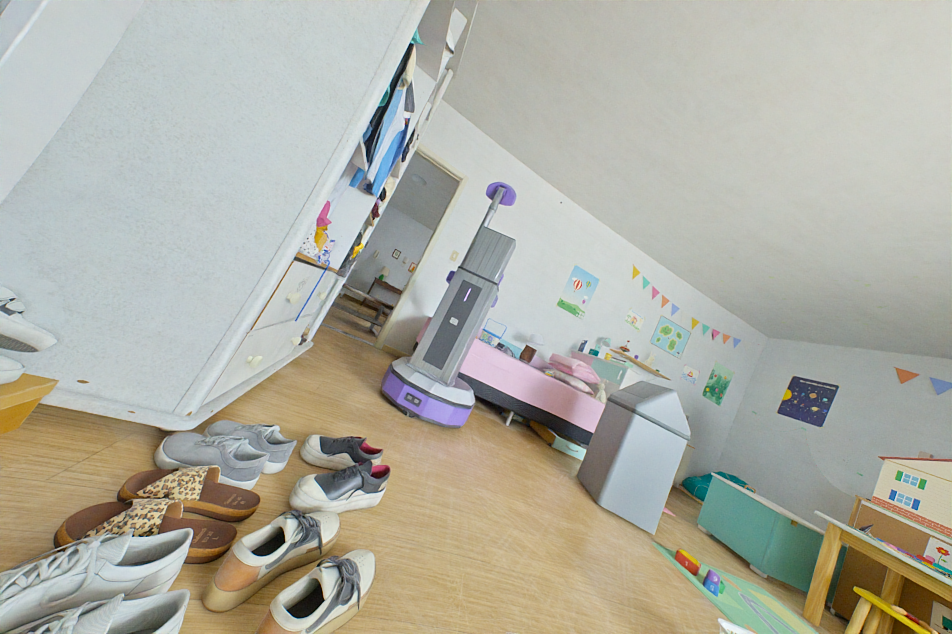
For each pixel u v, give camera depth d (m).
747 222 2.935
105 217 0.742
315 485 0.790
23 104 0.330
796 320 4.199
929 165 2.008
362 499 0.861
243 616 0.543
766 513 2.364
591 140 2.805
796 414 4.380
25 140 0.343
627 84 2.227
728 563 2.161
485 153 3.416
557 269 3.798
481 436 1.988
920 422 3.630
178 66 0.768
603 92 2.354
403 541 0.835
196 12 0.775
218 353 0.815
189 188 0.781
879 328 3.657
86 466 0.677
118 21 0.364
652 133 2.484
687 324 4.522
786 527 2.329
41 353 0.728
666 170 2.755
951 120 1.791
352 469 0.853
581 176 3.308
